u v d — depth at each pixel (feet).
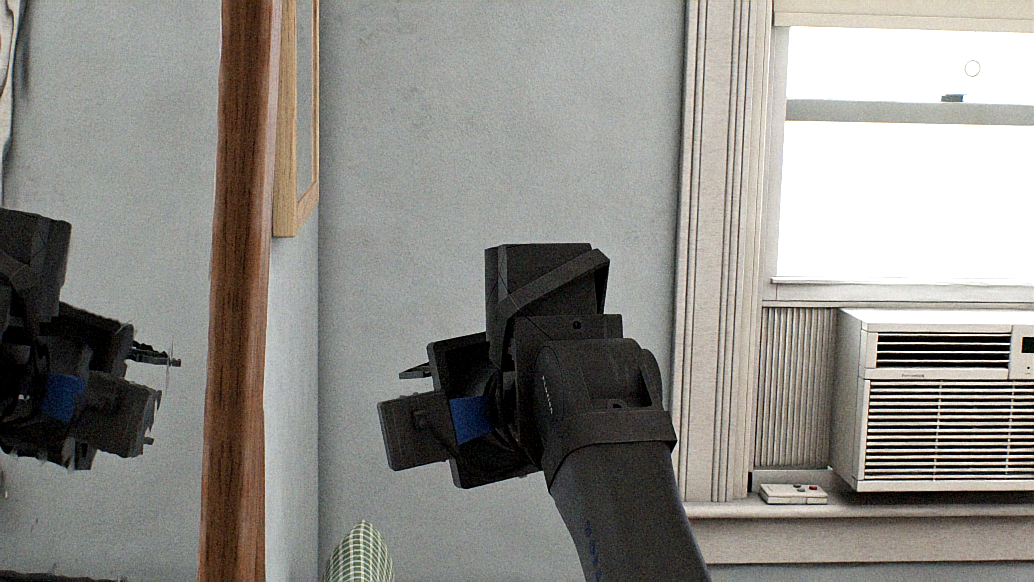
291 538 5.516
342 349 7.342
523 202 7.307
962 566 7.876
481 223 7.304
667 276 7.444
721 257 7.403
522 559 7.623
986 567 7.890
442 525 7.549
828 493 7.827
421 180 7.238
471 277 7.345
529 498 7.571
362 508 7.492
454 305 7.361
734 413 7.540
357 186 7.212
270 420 4.536
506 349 2.542
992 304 7.800
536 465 2.546
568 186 7.316
